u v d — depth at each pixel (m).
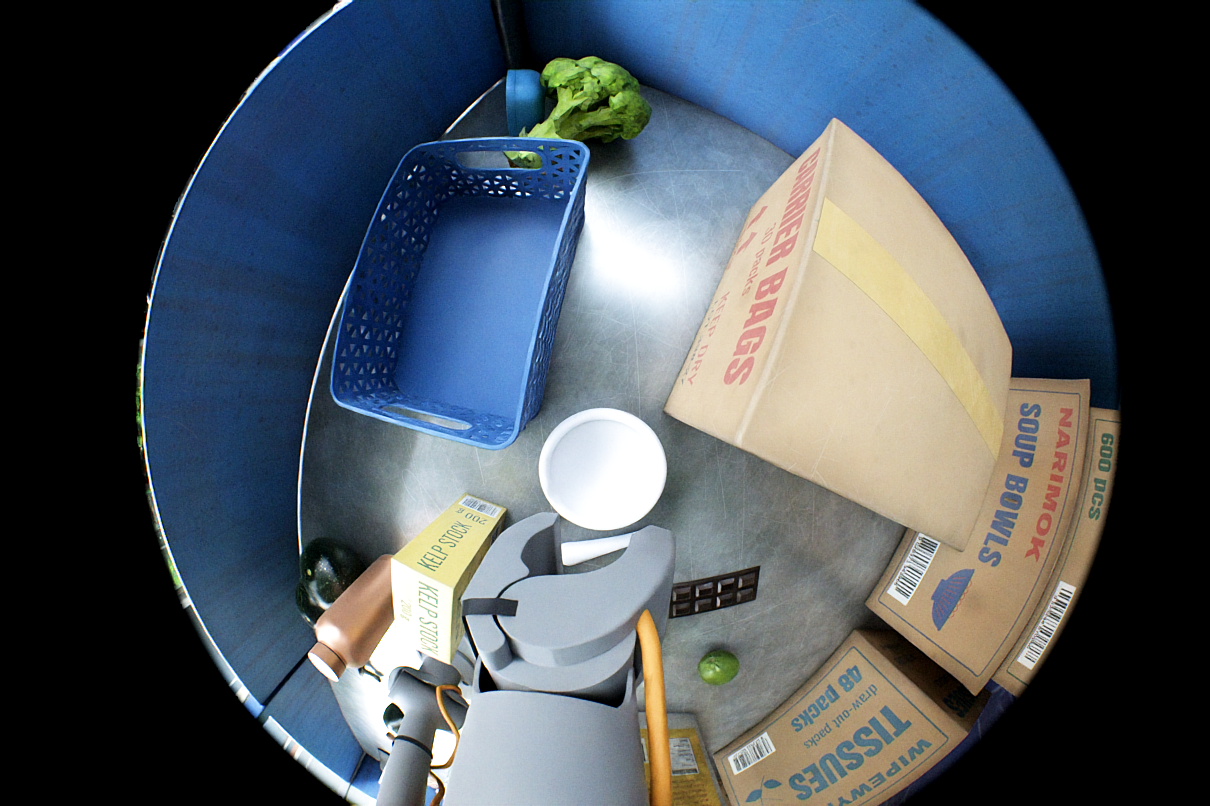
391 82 0.141
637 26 0.200
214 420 0.110
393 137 0.215
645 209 0.335
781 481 0.369
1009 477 0.215
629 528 0.353
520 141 0.211
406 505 0.325
